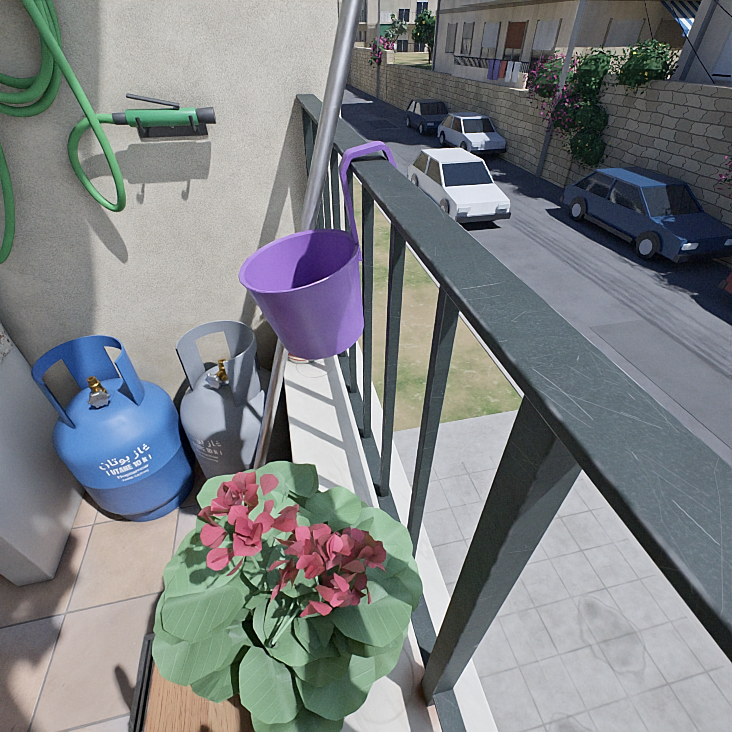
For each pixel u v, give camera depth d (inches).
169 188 36.54
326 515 15.10
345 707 11.76
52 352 38.94
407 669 19.19
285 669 12.47
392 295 14.85
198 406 41.34
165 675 12.40
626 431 5.06
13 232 34.85
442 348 10.85
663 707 131.39
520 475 7.03
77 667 36.99
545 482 6.74
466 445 215.38
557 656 142.21
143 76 31.26
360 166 15.30
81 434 38.63
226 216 39.15
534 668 139.53
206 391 41.91
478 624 11.34
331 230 19.72
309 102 29.90
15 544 38.30
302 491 15.67
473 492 193.25
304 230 21.02
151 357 47.25
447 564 166.99
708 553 3.87
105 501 43.24
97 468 39.28
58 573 43.46
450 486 195.84
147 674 36.44
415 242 9.77
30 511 40.95
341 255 20.06
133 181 35.56
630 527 4.30
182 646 12.90
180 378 50.06
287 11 30.73
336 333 18.52
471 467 204.42
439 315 10.34
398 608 12.44
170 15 29.45
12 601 41.32
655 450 4.83
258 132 35.32
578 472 6.78
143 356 46.92
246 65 32.23
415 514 16.40
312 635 12.01
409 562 13.98
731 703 132.14
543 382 5.78
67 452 38.78
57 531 44.70
